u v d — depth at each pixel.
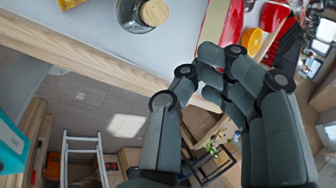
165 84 0.202
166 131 0.057
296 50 0.777
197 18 0.179
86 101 1.074
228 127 1.230
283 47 0.413
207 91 0.097
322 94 0.869
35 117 0.640
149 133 0.058
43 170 0.579
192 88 0.081
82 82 0.958
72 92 0.950
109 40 0.141
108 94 1.162
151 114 0.067
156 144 0.053
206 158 1.926
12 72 0.228
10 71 0.223
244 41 0.234
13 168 0.133
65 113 1.008
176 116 0.070
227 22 0.151
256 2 0.211
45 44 0.087
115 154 1.772
